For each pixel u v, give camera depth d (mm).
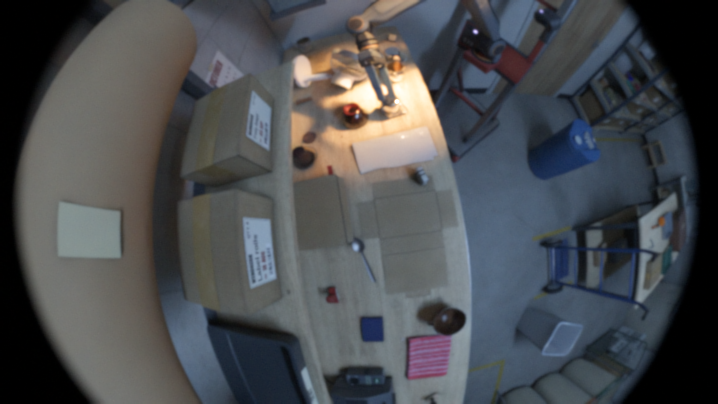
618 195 1078
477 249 1418
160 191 309
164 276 278
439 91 1252
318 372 277
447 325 570
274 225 338
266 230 308
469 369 1199
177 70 116
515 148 1477
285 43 966
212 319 313
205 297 233
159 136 117
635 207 814
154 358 58
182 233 261
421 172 652
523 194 1404
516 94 1543
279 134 369
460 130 1410
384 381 553
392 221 698
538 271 1257
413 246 671
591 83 911
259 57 733
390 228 696
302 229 659
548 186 1356
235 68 570
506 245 1371
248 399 263
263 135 333
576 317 1016
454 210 665
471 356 1231
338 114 813
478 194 1488
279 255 327
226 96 293
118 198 69
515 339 1169
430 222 674
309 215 662
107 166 60
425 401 527
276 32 860
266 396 275
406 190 708
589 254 969
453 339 580
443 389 529
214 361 305
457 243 647
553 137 1040
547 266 1242
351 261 703
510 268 1328
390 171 732
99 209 53
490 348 1209
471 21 650
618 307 787
